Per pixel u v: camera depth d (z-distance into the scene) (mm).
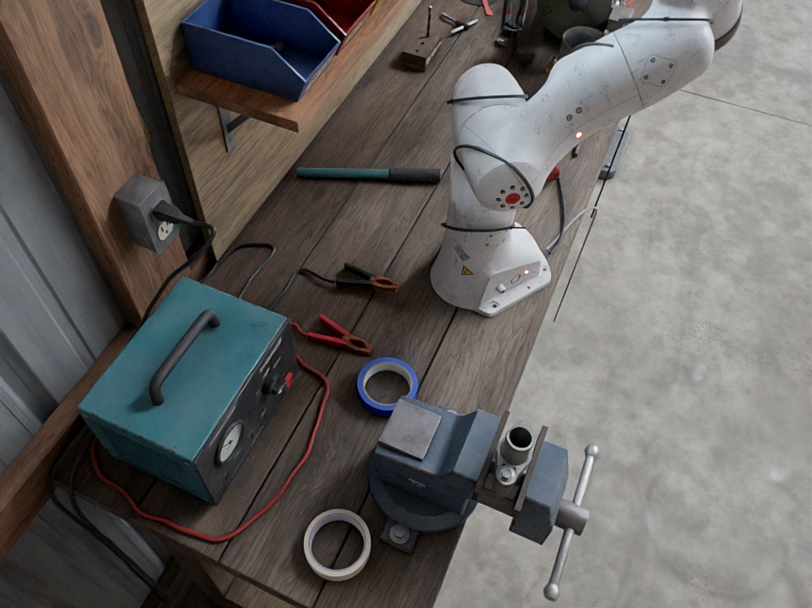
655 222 2589
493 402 1106
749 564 1847
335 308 1209
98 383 923
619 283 2410
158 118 1045
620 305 2353
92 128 865
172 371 937
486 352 1162
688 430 2079
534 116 898
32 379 993
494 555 1845
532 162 894
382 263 1272
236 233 1290
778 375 2202
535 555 1848
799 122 2965
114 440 945
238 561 950
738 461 2023
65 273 969
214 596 1646
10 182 822
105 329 1104
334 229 1320
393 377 1129
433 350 1162
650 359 2226
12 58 727
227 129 1124
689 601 1788
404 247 1297
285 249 1287
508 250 1149
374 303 1217
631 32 871
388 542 959
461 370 1140
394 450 915
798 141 2886
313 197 1370
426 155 1451
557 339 2264
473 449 872
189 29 922
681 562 1846
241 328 981
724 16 899
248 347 962
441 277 1208
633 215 2608
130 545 1456
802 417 2114
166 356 951
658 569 1834
